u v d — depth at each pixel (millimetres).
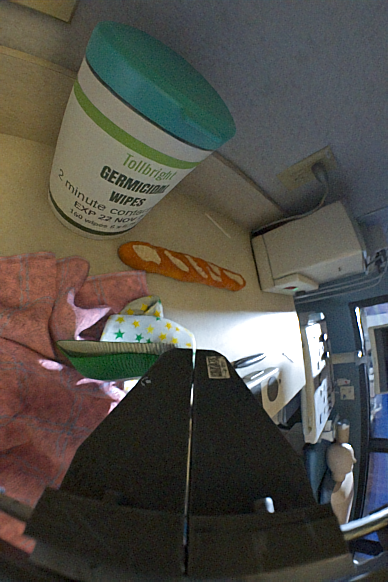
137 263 224
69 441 110
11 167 155
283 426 1682
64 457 103
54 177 146
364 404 1161
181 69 94
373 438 1112
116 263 227
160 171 129
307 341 760
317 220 345
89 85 74
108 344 104
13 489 77
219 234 391
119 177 128
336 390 1360
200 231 351
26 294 145
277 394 355
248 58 130
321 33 89
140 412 61
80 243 201
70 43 94
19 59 83
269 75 148
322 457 882
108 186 135
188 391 71
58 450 105
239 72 147
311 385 722
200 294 311
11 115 132
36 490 83
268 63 133
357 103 159
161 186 152
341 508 652
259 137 242
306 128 218
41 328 125
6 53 73
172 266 252
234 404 65
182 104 79
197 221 352
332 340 1440
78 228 188
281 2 69
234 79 156
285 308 541
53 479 96
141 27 95
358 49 92
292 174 316
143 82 67
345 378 1318
